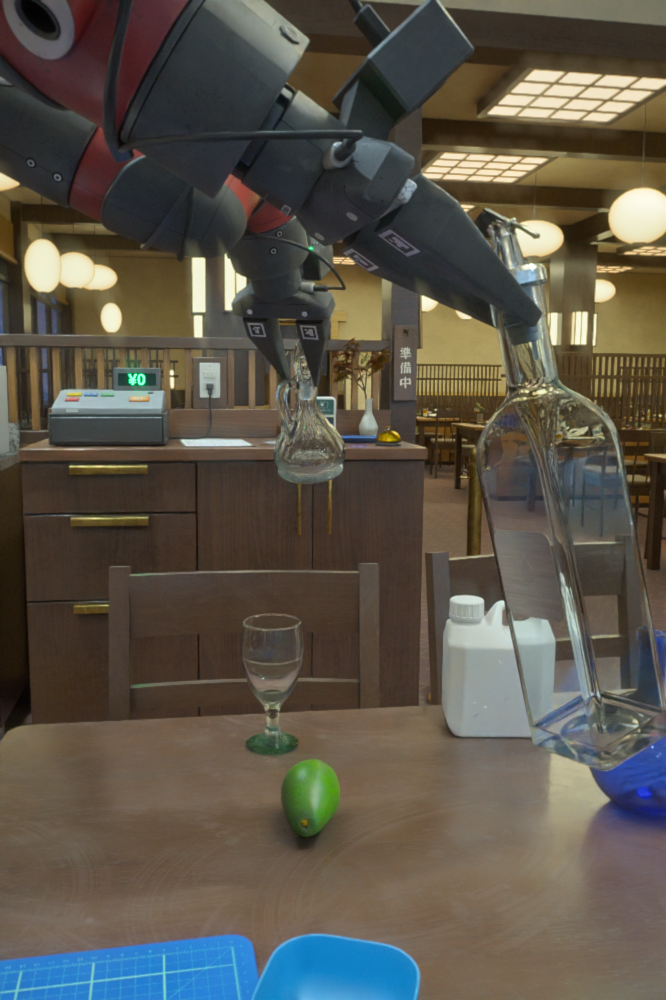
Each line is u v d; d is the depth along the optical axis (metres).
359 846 0.794
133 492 2.555
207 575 1.436
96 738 1.030
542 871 0.755
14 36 0.365
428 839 0.807
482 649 1.027
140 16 0.363
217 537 2.611
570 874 0.751
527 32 3.070
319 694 1.460
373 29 0.415
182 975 0.613
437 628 1.552
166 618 1.432
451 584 1.569
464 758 0.984
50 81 0.382
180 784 0.914
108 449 2.503
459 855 0.780
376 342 3.135
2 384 2.748
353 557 2.685
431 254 0.409
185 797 0.885
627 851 0.789
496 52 3.108
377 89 0.413
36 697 2.591
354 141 0.367
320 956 0.593
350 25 2.974
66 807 0.861
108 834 0.811
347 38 2.996
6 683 2.730
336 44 3.050
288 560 2.655
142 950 0.640
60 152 0.640
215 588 1.442
